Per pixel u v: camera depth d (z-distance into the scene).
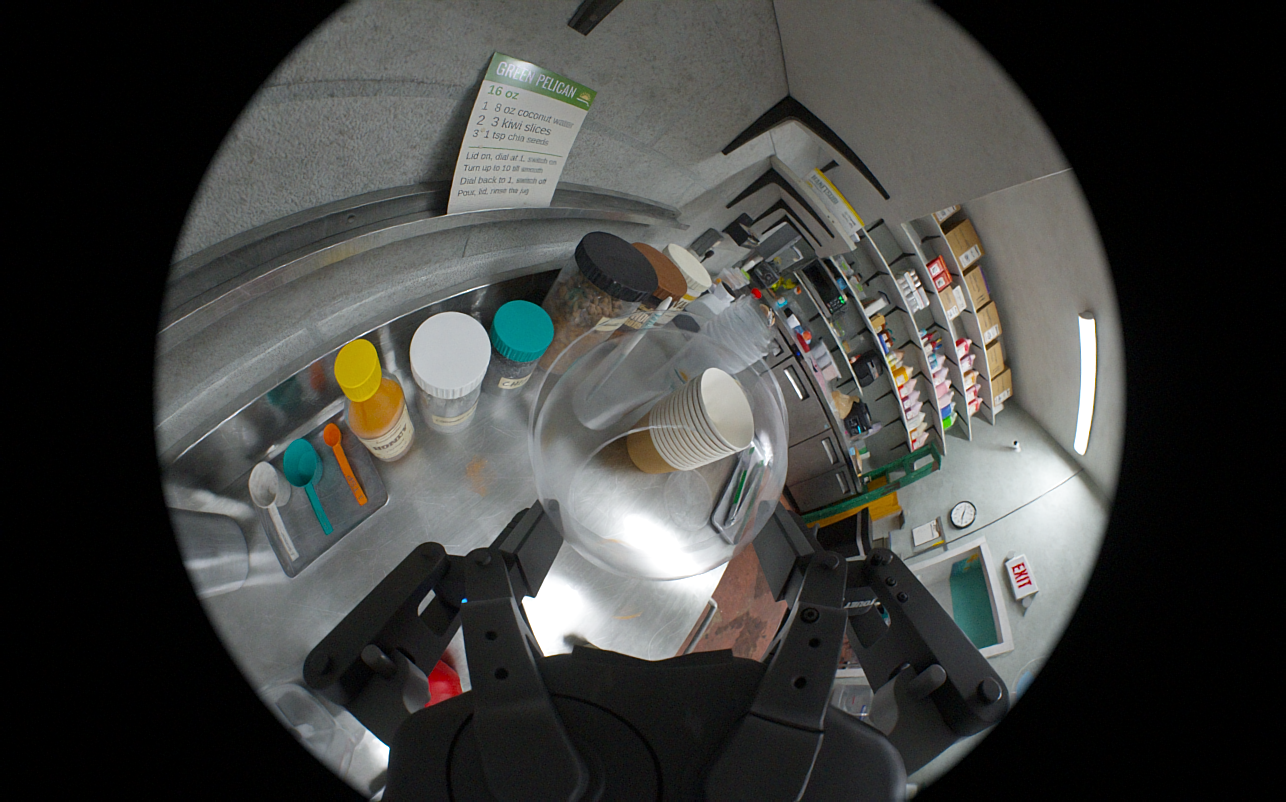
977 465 0.962
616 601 0.299
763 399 2.254
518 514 0.088
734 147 0.317
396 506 0.189
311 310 0.095
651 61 0.107
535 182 0.185
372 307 0.174
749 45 0.088
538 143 0.148
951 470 1.287
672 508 0.438
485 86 0.068
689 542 0.425
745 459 0.635
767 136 0.318
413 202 0.114
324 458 0.136
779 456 2.381
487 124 0.099
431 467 0.241
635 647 0.268
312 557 0.075
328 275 0.094
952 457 1.360
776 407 2.212
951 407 1.388
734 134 0.287
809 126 0.216
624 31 0.065
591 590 0.290
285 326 0.071
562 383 0.418
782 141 0.347
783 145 0.367
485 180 0.143
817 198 0.404
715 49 0.097
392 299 0.196
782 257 2.285
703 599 0.378
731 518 0.491
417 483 0.221
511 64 0.063
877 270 1.706
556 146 0.164
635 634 0.282
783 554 0.063
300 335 0.093
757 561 1.820
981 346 0.931
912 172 0.110
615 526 0.362
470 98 0.075
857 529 1.527
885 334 1.770
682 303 0.546
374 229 0.096
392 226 0.098
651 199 0.405
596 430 0.419
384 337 0.190
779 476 2.511
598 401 0.446
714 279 1.230
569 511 0.333
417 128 0.068
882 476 2.025
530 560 0.068
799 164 0.509
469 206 0.151
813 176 0.394
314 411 0.132
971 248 0.678
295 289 0.066
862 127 0.126
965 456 1.177
